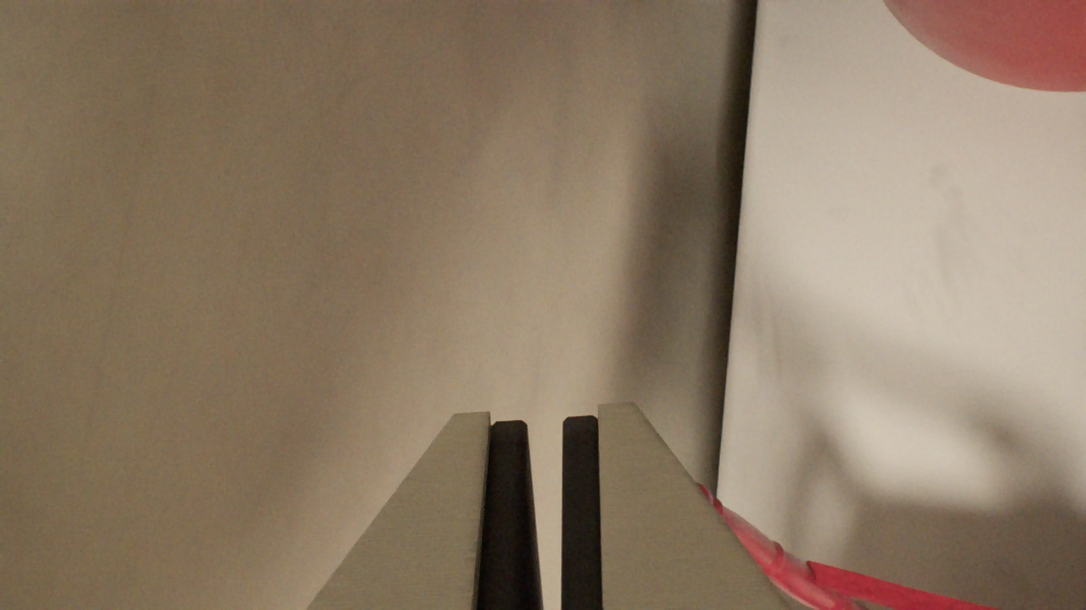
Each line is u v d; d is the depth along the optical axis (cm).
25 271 21.2
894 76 35.3
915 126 34.9
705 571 9.7
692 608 9.4
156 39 23.4
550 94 33.3
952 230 34.0
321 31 26.8
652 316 37.1
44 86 21.6
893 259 34.3
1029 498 32.1
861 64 35.7
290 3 26.1
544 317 32.8
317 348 26.5
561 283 33.5
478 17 31.0
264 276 25.4
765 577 9.6
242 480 24.8
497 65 31.5
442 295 29.7
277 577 25.4
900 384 33.5
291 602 25.7
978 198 34.0
